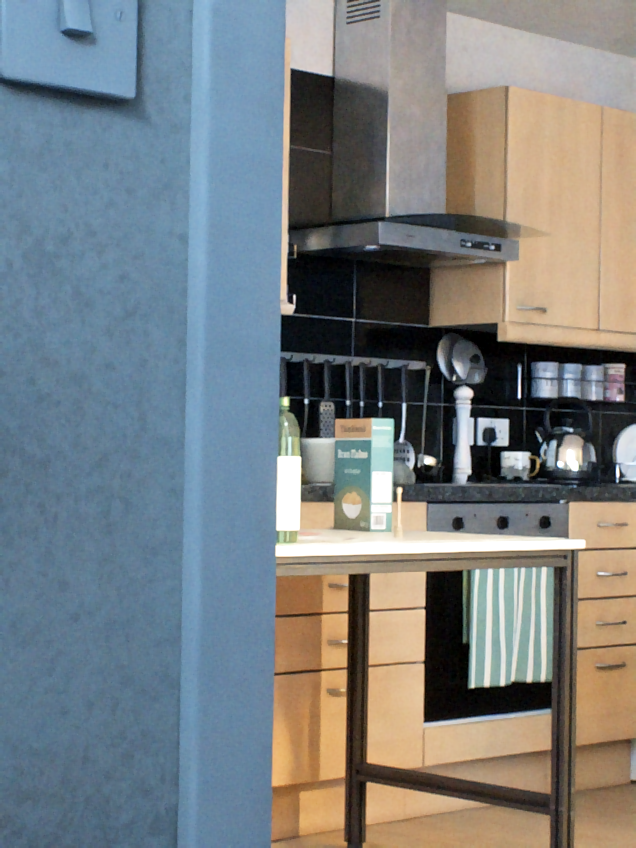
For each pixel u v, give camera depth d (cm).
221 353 108.6
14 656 101.0
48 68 101.5
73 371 103.6
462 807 561.4
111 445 105.3
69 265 103.4
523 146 610.4
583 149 630.5
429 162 593.0
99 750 104.7
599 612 593.0
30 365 101.7
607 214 638.8
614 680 597.8
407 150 586.5
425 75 592.5
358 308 605.5
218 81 108.5
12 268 101.0
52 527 102.6
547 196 618.2
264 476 110.8
